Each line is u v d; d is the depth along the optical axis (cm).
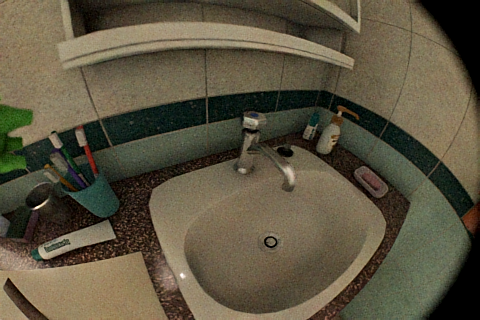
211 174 34.9
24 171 24.3
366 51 21.0
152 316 14.6
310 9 11.8
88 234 23.7
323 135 37.1
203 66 25.6
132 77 22.8
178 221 26.5
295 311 12.6
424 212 15.7
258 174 34.0
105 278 18.9
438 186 11.8
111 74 21.1
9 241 20.9
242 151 31.2
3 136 7.3
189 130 34.5
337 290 13.2
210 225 33.1
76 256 21.5
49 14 9.6
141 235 25.6
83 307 14.2
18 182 24.8
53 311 11.9
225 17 19.4
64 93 19.7
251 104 35.4
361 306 28.8
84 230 24.2
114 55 10.2
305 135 45.7
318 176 34.5
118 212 29.4
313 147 42.8
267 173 34.1
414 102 15.2
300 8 12.7
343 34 23.6
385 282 22.8
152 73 23.5
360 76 27.3
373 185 26.9
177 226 25.7
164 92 26.7
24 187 26.3
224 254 32.5
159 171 38.2
